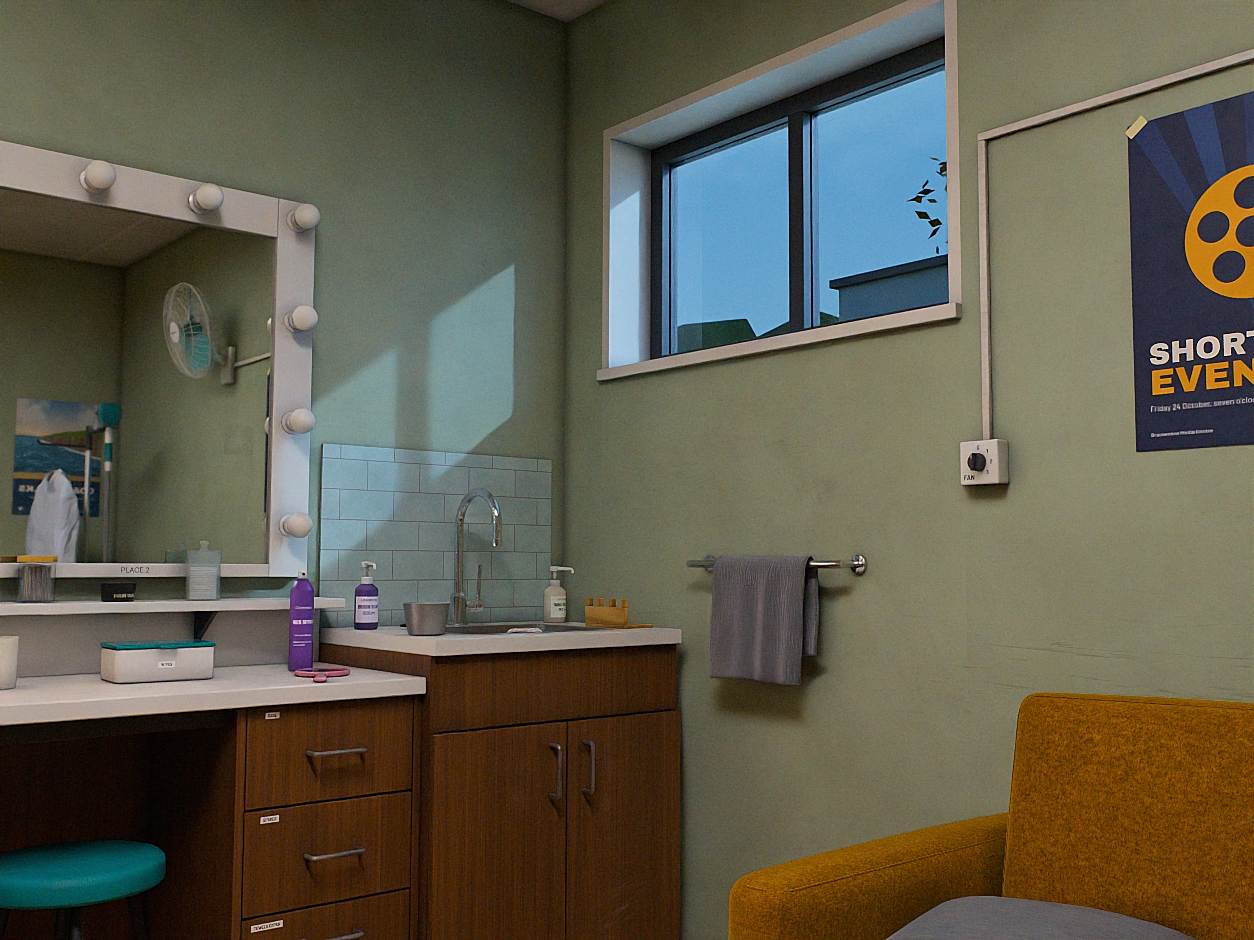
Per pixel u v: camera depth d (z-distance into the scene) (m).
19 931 2.459
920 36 2.716
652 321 3.426
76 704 2.094
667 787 2.920
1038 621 2.296
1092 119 2.265
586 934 2.739
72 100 2.644
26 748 2.486
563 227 3.505
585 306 3.421
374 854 2.464
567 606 3.413
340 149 3.056
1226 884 1.714
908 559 2.532
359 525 3.024
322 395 2.988
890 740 2.543
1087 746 1.931
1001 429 2.378
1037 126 2.352
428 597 3.140
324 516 2.964
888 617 2.563
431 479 3.165
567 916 2.708
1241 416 2.027
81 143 2.651
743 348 2.905
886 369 2.601
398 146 3.165
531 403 3.397
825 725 2.679
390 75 3.161
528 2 3.427
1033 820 1.966
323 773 2.402
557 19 3.532
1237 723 1.776
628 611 3.210
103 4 2.698
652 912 2.868
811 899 1.732
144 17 2.755
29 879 2.101
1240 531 2.022
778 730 2.784
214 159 2.843
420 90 3.218
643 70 3.278
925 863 1.910
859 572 2.619
